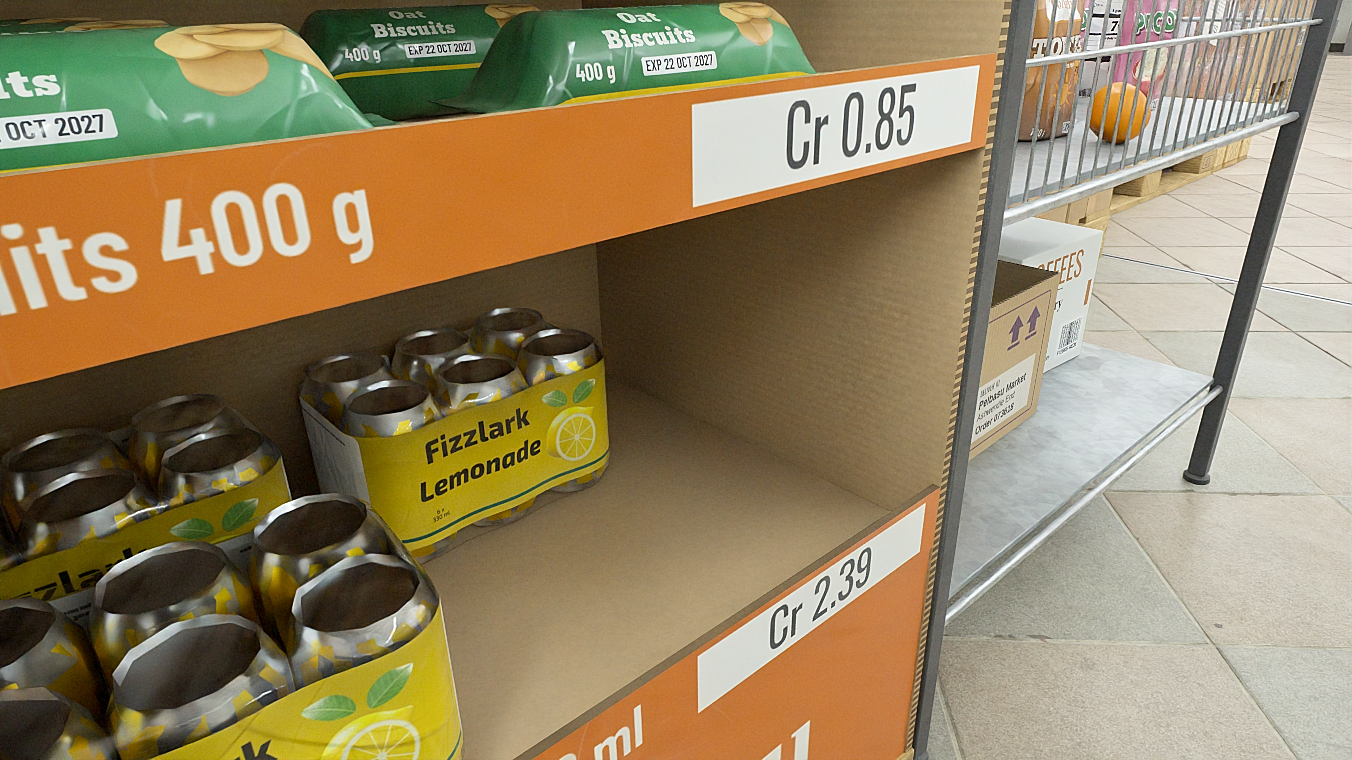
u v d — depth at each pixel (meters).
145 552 0.403
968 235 0.513
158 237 0.223
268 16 0.565
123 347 0.225
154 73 0.250
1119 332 1.875
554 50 0.353
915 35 0.501
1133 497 1.281
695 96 0.332
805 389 0.655
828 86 0.382
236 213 0.234
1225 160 3.414
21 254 0.205
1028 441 1.091
